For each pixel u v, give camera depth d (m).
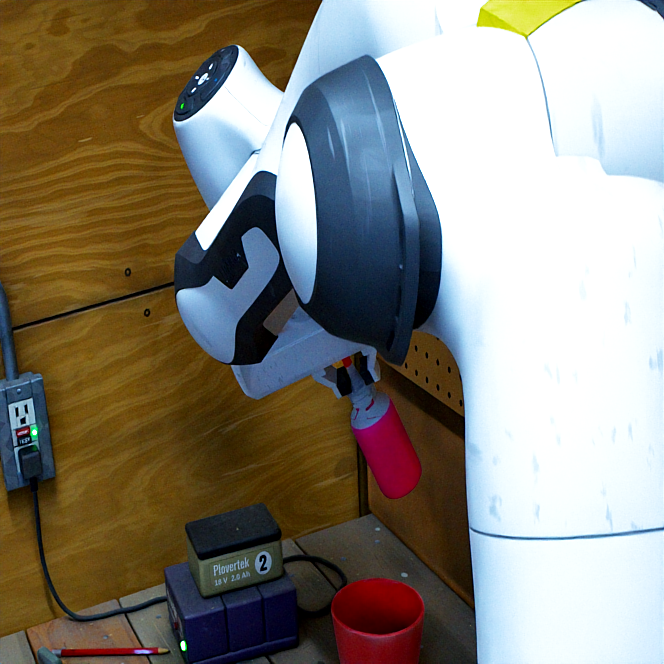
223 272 0.855
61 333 1.565
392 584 1.377
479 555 0.504
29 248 1.517
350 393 1.179
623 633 0.458
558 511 0.463
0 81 1.445
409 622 1.366
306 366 1.143
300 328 1.099
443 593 1.533
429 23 0.590
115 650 1.528
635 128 0.522
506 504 0.480
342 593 1.376
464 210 0.509
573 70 0.523
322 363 1.138
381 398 1.181
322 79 0.548
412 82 0.529
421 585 1.556
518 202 0.504
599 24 0.536
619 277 0.451
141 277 1.574
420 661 1.424
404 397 1.558
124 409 1.626
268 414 1.696
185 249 0.930
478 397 0.493
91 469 1.638
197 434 1.671
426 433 1.517
